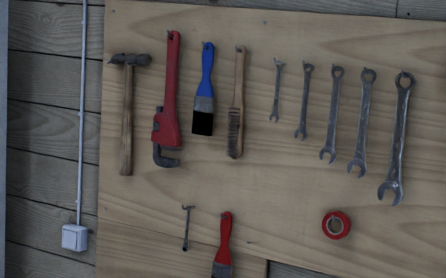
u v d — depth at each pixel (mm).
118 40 1965
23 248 2274
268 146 1781
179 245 1945
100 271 2091
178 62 1851
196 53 1850
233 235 1859
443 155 1576
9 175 2267
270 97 1763
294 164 1752
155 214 1972
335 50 1668
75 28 2072
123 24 1951
